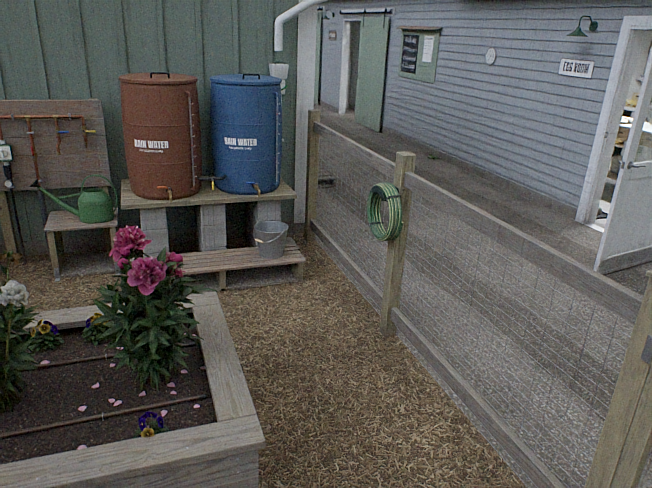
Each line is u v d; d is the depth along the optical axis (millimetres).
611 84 5386
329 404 2897
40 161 4144
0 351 1895
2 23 3854
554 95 6159
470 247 5112
